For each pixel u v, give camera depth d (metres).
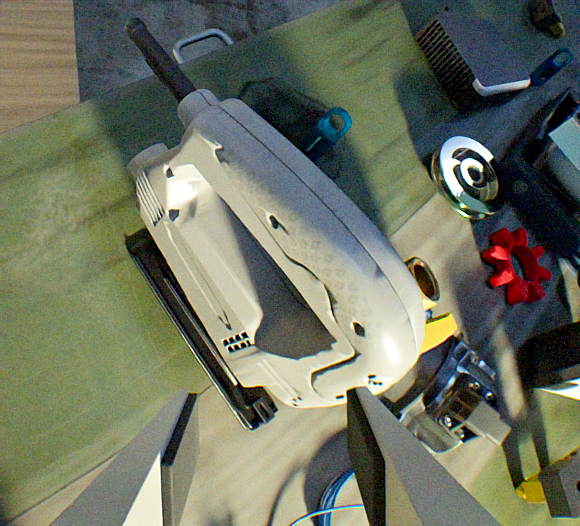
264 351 0.268
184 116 0.300
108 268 0.365
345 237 0.231
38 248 0.359
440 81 0.616
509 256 0.447
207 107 0.294
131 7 1.299
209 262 0.293
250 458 0.302
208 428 0.309
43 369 0.307
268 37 0.573
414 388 0.298
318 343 0.245
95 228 0.382
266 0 1.471
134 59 1.196
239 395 0.328
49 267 0.352
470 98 0.575
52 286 0.344
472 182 0.485
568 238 0.473
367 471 0.070
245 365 0.293
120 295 0.355
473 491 0.314
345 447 0.320
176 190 0.307
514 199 0.518
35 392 0.296
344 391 0.236
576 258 0.469
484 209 0.467
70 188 0.397
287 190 0.247
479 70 0.578
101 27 1.228
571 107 0.618
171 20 1.311
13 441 0.272
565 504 0.267
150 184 0.318
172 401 0.094
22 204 0.376
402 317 0.215
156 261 0.377
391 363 0.213
